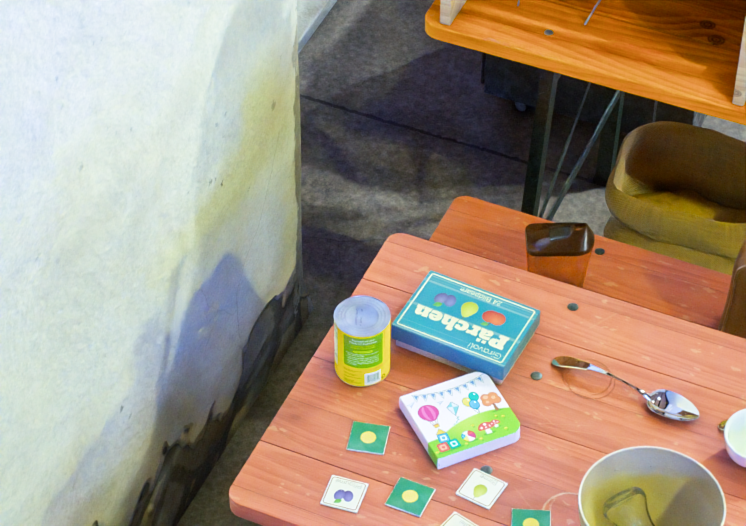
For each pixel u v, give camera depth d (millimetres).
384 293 3147
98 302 3231
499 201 4402
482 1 3621
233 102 3497
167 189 3350
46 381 3141
